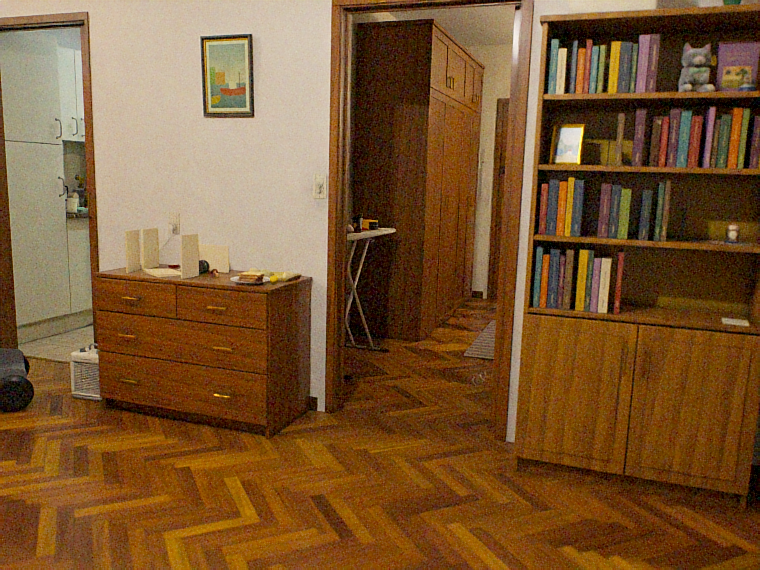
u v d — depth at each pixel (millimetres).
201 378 3075
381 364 4310
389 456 2879
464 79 5614
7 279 4145
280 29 3179
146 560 2051
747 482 2443
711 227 2637
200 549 2121
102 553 2082
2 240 4087
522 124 2844
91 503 2392
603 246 2789
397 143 4763
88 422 3161
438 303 5377
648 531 2318
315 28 3118
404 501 2480
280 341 3042
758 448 2723
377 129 4799
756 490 2661
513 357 3021
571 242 2832
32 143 4427
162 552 2097
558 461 2677
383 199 4862
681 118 2388
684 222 2472
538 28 2777
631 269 2764
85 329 5011
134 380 3215
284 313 3057
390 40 4670
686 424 2483
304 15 3127
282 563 2058
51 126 4563
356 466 2769
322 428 3177
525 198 2898
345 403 3541
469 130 5968
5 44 4173
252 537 2200
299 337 3230
